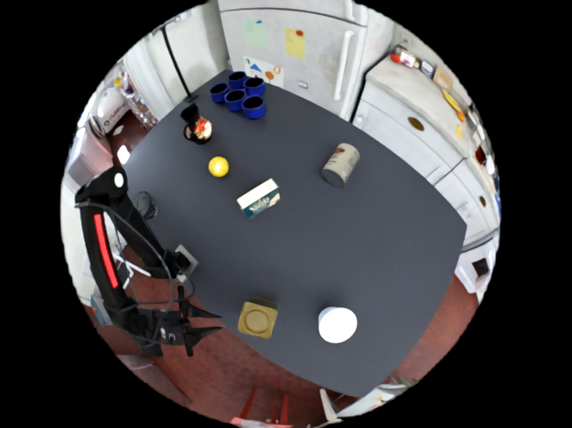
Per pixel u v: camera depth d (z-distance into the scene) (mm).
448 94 691
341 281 536
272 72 881
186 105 782
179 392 886
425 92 653
